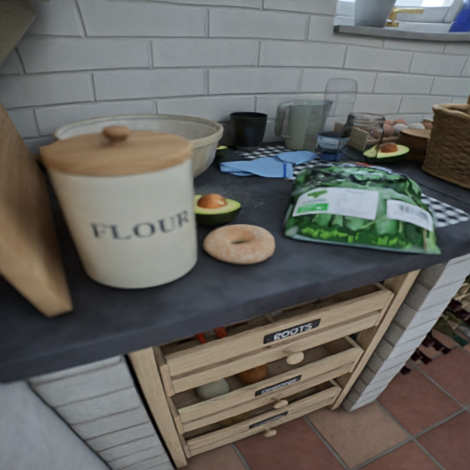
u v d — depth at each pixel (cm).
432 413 106.6
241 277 39.6
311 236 46.8
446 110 62.3
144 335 32.8
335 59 84.2
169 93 74.4
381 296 67.3
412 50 90.9
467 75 105.4
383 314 73.6
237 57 74.8
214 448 96.7
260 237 43.6
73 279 38.5
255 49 75.0
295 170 72.7
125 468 66.3
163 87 73.0
